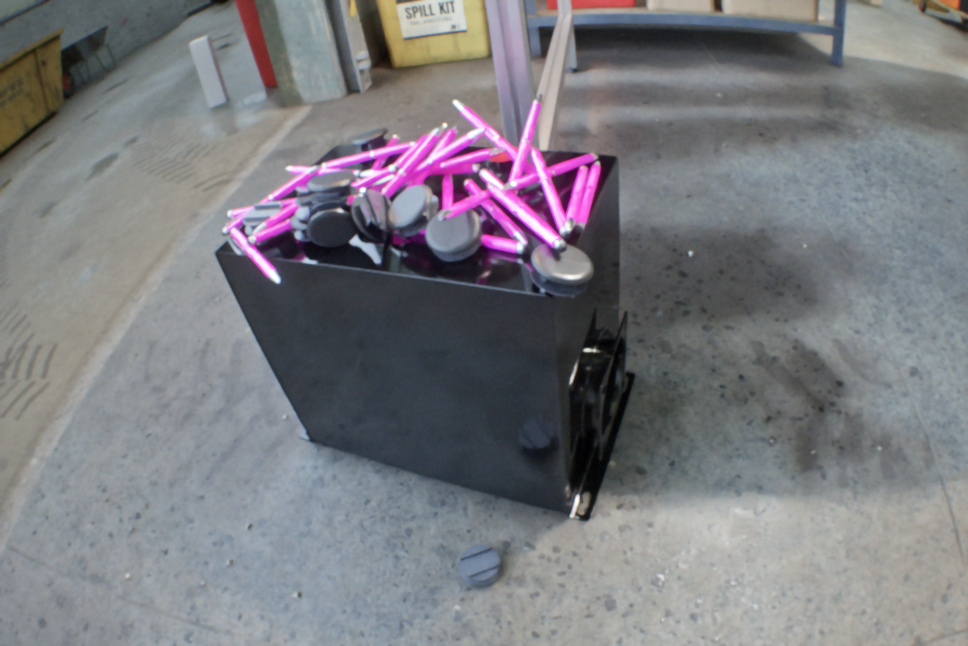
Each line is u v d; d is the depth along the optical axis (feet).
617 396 2.395
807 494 2.084
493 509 2.291
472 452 2.139
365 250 1.741
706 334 2.844
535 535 2.177
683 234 3.503
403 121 5.547
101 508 2.457
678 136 4.567
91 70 18.353
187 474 2.589
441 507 2.327
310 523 2.329
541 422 1.846
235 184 5.116
